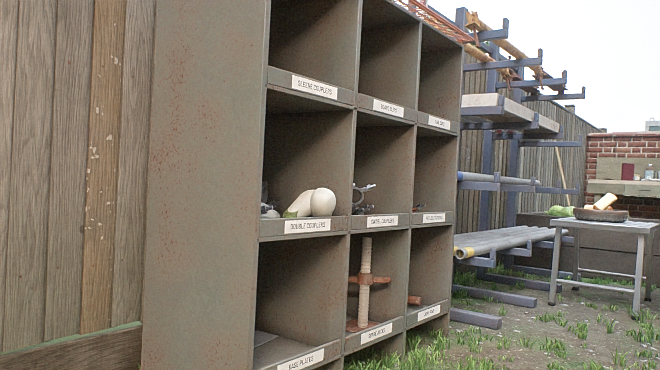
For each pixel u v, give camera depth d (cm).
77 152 147.8
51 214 142.2
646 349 210.1
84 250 150.3
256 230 126.9
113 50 155.0
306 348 162.6
